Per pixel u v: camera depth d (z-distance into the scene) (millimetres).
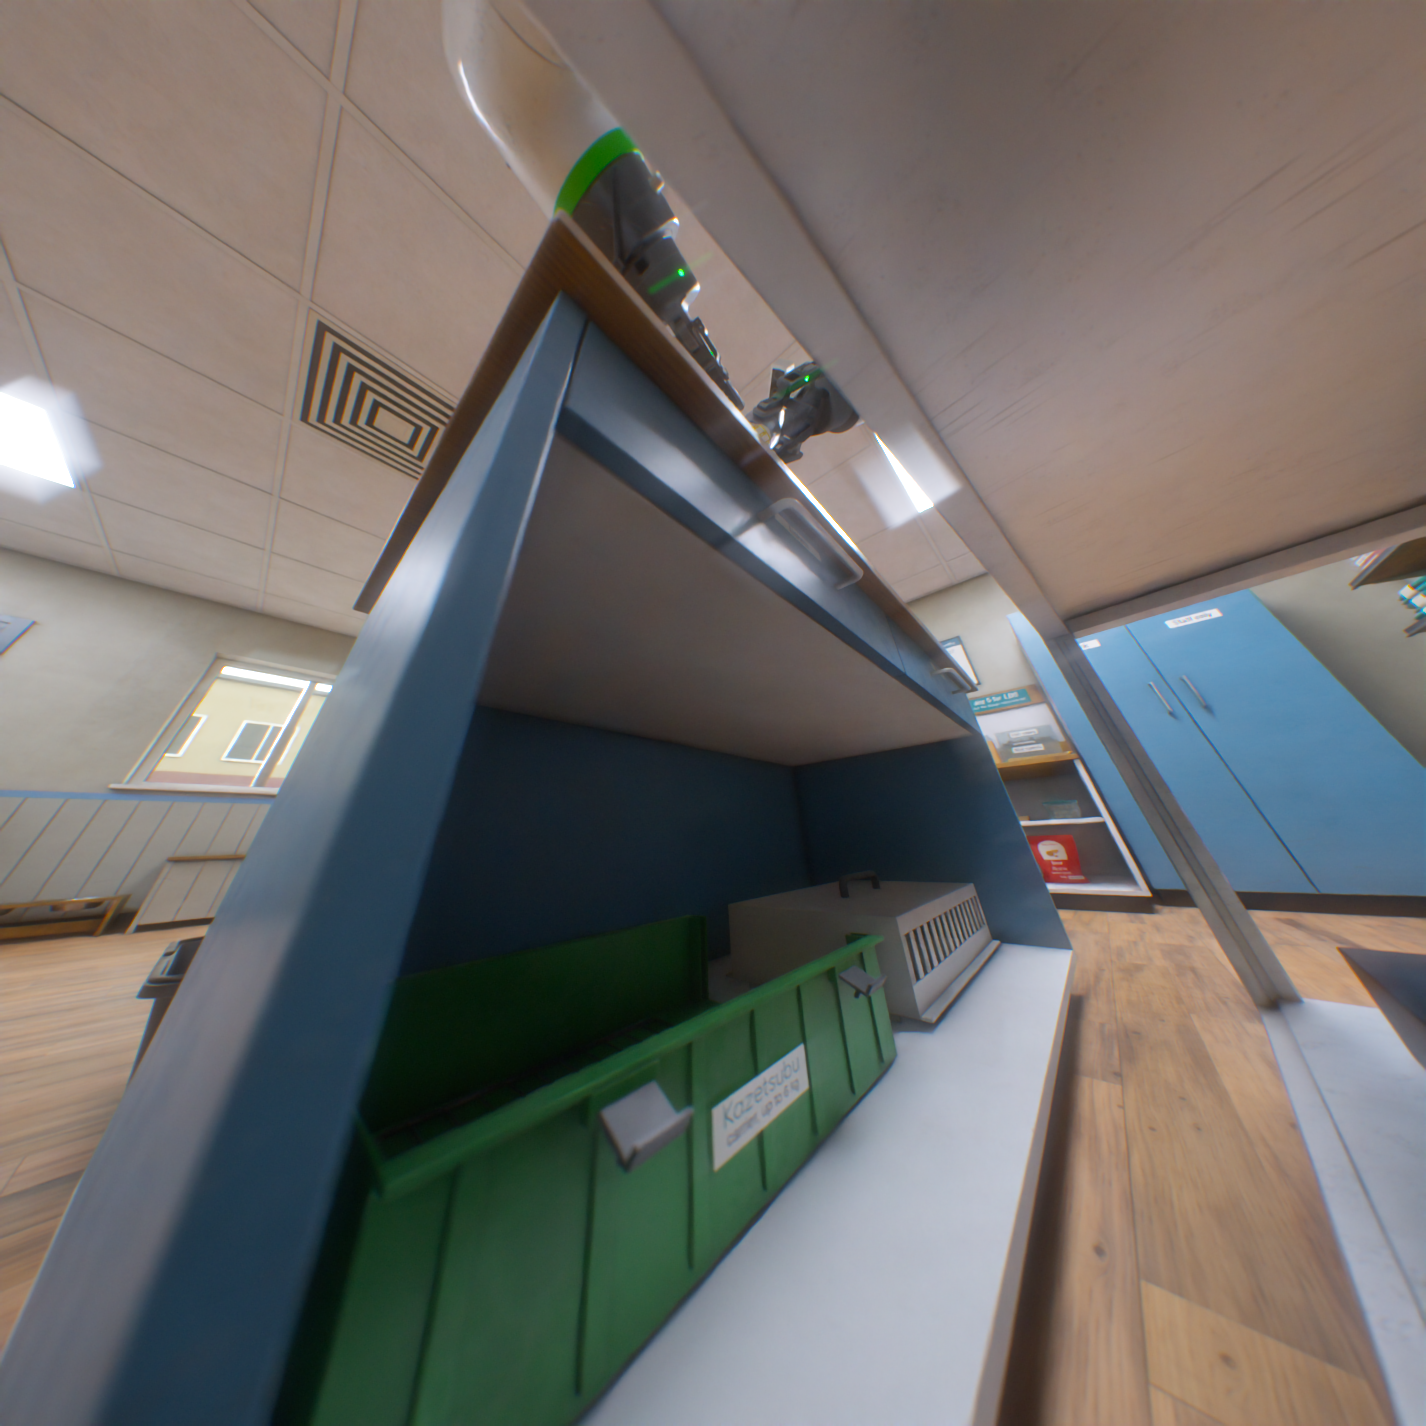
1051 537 502
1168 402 347
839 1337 192
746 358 1551
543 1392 162
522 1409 156
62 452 1779
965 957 680
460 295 1342
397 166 1086
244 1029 80
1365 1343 243
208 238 1194
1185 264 262
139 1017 855
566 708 702
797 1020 341
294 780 309
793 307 251
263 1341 64
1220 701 1620
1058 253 254
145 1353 58
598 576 364
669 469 289
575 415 230
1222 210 239
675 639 482
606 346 289
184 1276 62
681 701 692
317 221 1171
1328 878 1326
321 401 1634
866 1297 208
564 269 264
